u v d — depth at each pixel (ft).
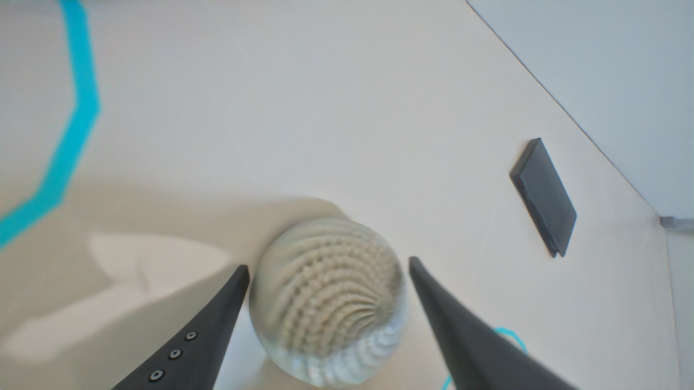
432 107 0.706
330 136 0.531
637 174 1.458
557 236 0.917
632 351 1.253
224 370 0.390
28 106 0.318
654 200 1.653
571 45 0.905
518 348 0.235
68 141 0.332
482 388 0.211
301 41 0.522
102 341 0.327
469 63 0.823
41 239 0.311
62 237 0.320
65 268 0.318
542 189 0.901
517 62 0.991
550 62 0.979
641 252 1.508
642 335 1.352
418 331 0.590
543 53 0.954
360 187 0.555
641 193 1.616
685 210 1.675
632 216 1.500
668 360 1.533
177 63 0.405
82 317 0.320
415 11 0.716
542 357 0.841
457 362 0.252
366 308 0.331
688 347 1.628
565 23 0.847
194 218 0.393
